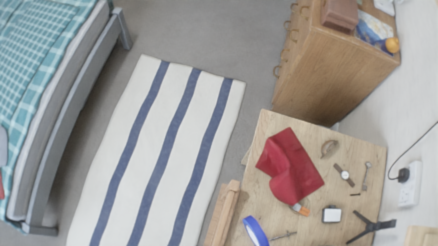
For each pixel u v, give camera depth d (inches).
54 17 53.29
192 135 69.81
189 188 65.06
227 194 36.73
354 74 50.10
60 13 53.75
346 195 37.94
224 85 75.23
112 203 62.16
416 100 35.81
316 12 43.76
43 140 49.54
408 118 37.34
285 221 36.16
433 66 31.64
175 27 81.41
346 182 38.65
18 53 49.42
